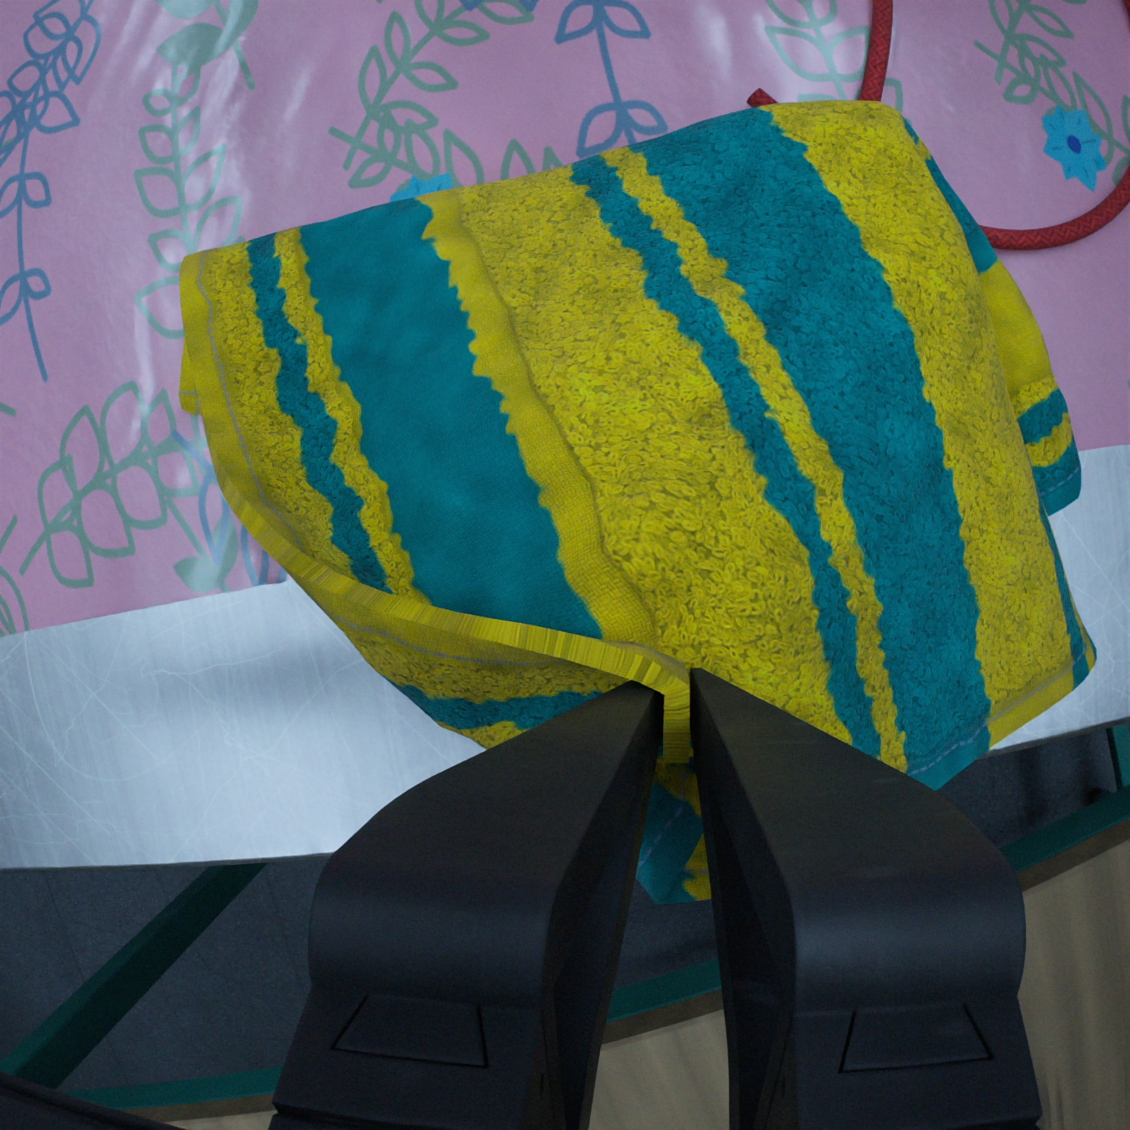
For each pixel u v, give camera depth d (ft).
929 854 0.238
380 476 0.566
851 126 0.549
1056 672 0.609
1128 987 0.851
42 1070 1.314
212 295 0.646
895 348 0.523
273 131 0.719
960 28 0.654
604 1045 0.910
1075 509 0.705
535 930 0.228
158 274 0.743
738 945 0.347
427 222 0.619
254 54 0.711
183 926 1.963
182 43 0.714
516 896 0.235
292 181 0.723
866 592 0.496
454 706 0.482
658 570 0.464
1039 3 0.640
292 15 0.703
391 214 0.640
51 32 0.721
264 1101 0.991
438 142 0.710
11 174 0.743
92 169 0.736
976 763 3.674
